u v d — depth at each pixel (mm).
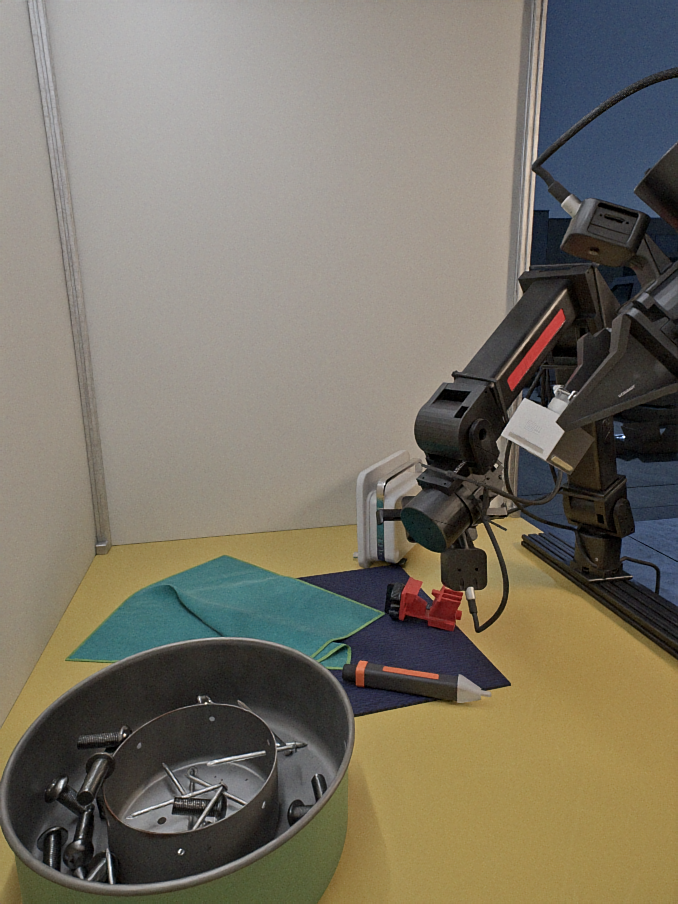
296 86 965
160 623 778
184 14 914
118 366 1002
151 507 1064
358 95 985
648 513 3535
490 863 439
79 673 682
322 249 1026
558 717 592
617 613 785
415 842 456
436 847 452
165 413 1033
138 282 980
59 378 867
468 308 1100
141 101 927
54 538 796
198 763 532
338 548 1031
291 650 552
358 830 467
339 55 967
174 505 1071
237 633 735
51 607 769
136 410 1023
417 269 1066
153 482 1055
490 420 602
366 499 915
